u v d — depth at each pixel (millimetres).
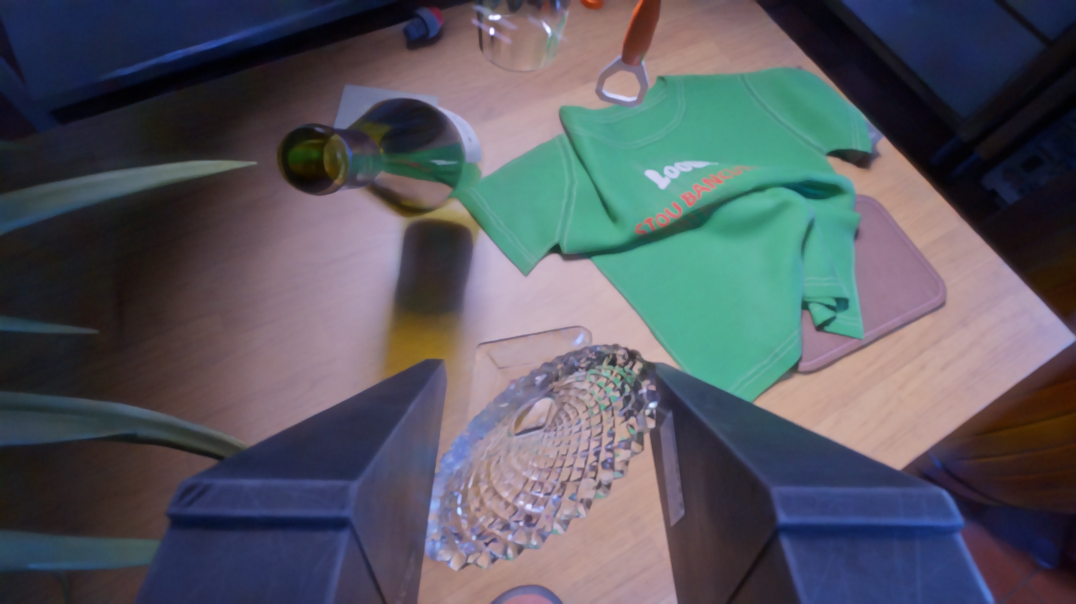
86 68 1423
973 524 1412
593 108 656
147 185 302
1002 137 1656
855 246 608
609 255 575
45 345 486
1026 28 1509
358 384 499
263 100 614
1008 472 1138
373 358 510
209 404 480
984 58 1619
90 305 504
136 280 518
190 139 585
